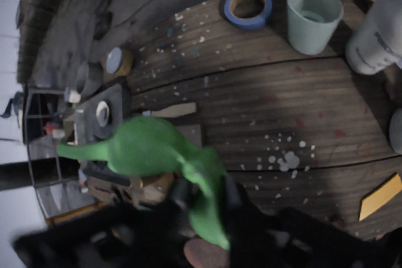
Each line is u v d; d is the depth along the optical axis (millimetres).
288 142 270
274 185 281
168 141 98
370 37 110
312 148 249
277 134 279
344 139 220
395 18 50
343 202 213
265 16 254
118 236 53
